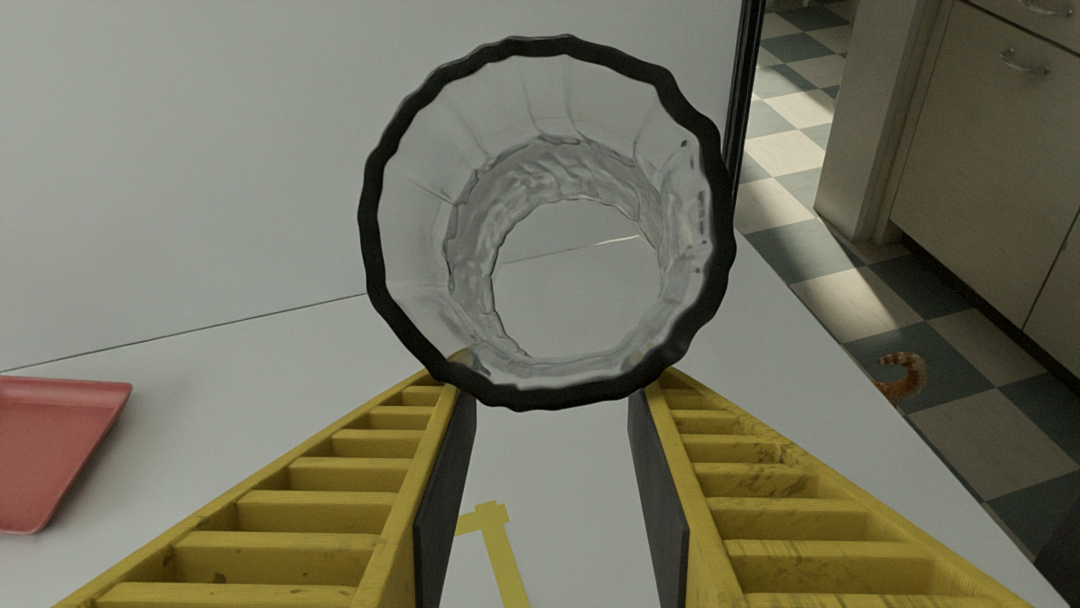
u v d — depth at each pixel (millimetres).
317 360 888
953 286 2163
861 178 2223
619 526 714
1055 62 1643
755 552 92
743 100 952
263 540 94
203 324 931
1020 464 1717
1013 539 1579
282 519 104
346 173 869
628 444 785
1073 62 1605
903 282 2193
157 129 779
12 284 831
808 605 82
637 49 885
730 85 952
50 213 798
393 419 136
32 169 767
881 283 2193
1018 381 1901
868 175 2191
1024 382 1898
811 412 809
